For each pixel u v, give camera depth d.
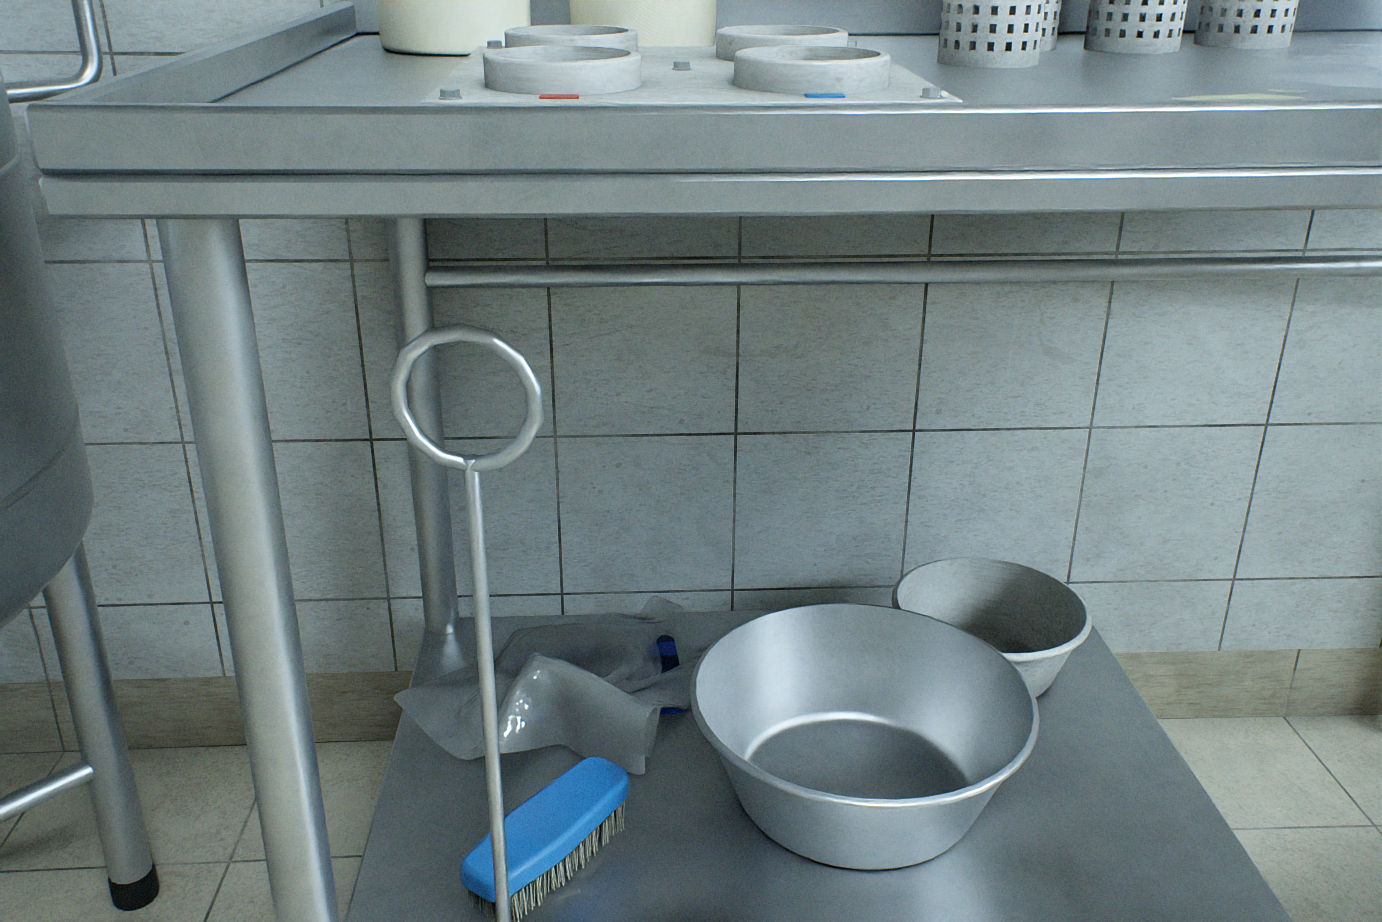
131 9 1.155
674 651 1.320
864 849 0.991
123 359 1.291
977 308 1.317
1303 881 1.297
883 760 1.151
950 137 0.562
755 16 1.168
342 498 1.369
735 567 1.431
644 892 1.000
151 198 0.555
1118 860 1.038
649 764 1.148
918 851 1.004
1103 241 1.295
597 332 1.306
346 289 1.273
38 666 1.435
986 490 1.407
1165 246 1.301
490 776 0.787
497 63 0.706
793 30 0.915
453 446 1.350
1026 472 1.401
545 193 0.563
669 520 1.401
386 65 0.941
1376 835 1.363
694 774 1.135
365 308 1.282
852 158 0.564
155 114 0.540
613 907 0.985
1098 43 1.047
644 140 0.555
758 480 1.387
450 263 1.267
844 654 1.204
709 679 1.112
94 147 0.545
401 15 0.994
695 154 0.559
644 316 1.301
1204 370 1.361
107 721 1.168
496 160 0.556
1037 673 1.205
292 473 1.353
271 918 1.241
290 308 1.278
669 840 1.055
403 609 1.430
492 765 0.783
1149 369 1.357
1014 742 1.054
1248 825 1.374
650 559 1.421
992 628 1.354
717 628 1.366
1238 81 0.866
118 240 1.241
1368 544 1.463
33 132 0.541
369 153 0.552
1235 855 1.045
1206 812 1.094
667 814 1.085
